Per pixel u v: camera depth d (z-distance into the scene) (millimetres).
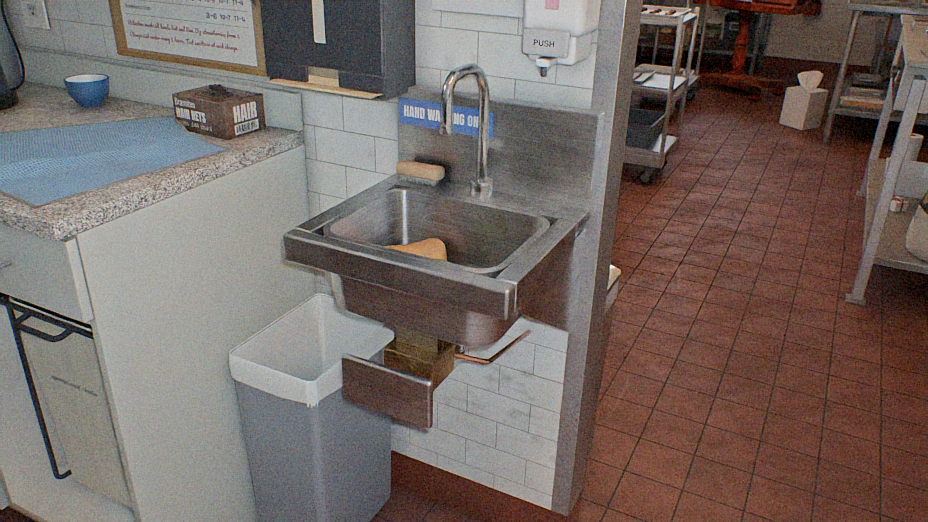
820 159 4475
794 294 2891
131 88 1754
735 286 2940
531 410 1596
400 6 1309
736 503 1866
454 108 1363
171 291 1349
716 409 2215
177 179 1304
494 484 1732
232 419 1586
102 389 1438
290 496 1583
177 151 1407
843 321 2709
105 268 1210
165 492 1451
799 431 2130
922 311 2792
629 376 2360
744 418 2179
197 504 1545
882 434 2127
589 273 1400
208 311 1447
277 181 1546
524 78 1312
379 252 1135
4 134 1493
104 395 1444
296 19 1348
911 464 2014
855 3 4414
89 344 1388
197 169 1342
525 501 1708
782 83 5943
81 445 1582
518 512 1731
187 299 1390
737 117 5331
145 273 1286
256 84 1600
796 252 3247
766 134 4945
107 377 1268
